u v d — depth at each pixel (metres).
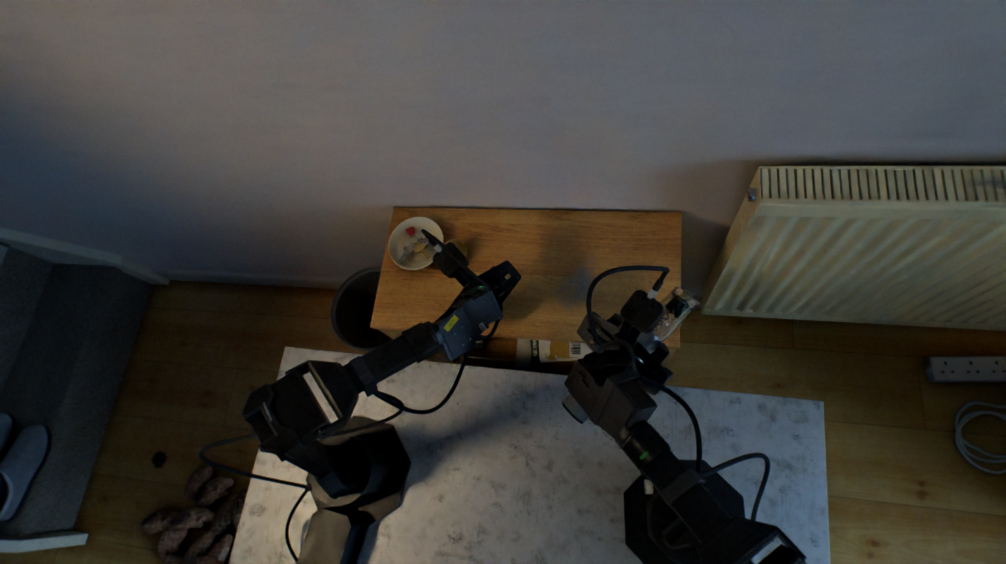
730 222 1.102
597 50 0.697
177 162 1.121
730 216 1.078
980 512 1.326
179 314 1.929
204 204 1.314
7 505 1.536
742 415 0.997
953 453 1.376
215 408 1.784
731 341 1.561
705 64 0.699
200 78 0.845
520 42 0.699
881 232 0.900
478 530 1.014
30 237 1.682
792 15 0.614
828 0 0.590
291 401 0.709
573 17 0.651
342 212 1.268
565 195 1.071
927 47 0.635
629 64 0.714
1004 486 1.334
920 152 0.821
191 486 1.663
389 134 0.935
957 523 1.327
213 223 1.427
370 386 0.751
